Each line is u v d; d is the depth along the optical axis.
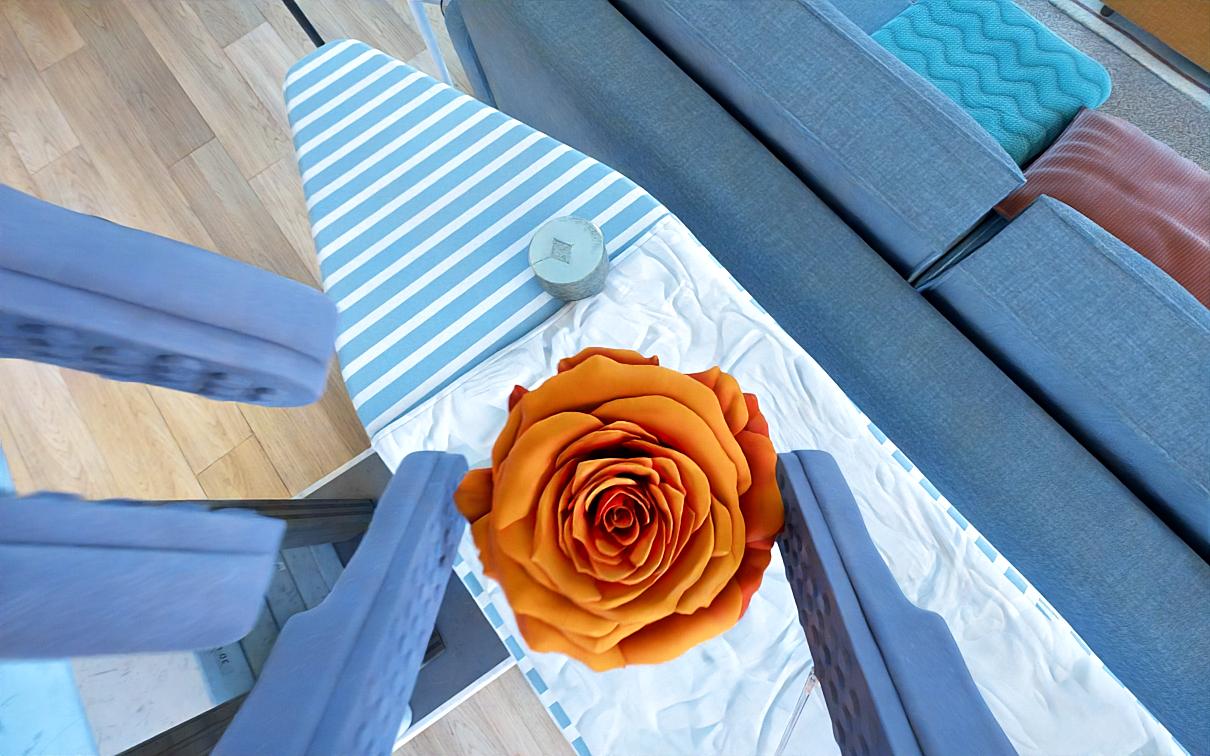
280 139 1.640
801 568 0.085
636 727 0.389
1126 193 0.860
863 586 0.074
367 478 1.127
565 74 0.698
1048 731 0.376
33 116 1.710
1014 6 1.037
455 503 0.094
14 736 0.212
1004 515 0.524
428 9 1.751
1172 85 1.535
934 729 0.059
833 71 0.578
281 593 0.880
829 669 0.075
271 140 1.641
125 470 1.385
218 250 1.546
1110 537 0.502
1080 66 0.983
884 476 0.427
